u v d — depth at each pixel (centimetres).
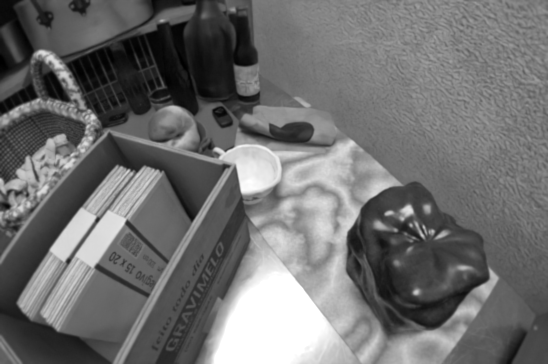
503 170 34.8
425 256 24.2
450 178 45.7
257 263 36.3
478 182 40.3
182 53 112.7
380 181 45.2
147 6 60.0
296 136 48.1
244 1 70.4
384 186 44.4
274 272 35.4
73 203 25.3
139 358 15.2
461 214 46.6
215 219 23.0
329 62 59.6
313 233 38.9
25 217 24.6
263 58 84.4
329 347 28.9
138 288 27.7
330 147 50.9
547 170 27.5
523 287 37.2
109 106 86.9
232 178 24.3
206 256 23.2
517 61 25.3
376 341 28.7
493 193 38.2
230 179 23.9
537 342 20.7
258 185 42.5
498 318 28.4
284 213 41.3
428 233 26.5
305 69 68.8
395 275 23.9
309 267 35.5
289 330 30.4
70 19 44.1
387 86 48.9
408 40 39.4
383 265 25.7
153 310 16.1
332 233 38.8
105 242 21.8
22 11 38.5
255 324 31.0
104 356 26.8
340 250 37.0
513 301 29.6
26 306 17.2
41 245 21.8
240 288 34.0
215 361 28.0
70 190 24.5
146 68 85.7
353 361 27.6
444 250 24.1
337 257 36.3
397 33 40.5
